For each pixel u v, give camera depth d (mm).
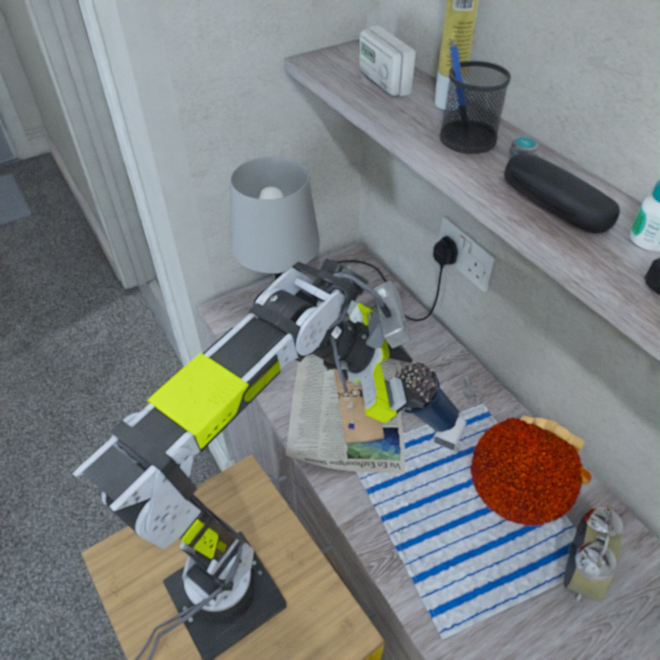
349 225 1426
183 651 853
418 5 960
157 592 911
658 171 711
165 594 909
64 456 1982
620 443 950
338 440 1066
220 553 739
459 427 1048
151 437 564
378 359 750
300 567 937
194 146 1074
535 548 924
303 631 872
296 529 980
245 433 1409
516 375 1125
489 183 776
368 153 1276
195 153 1084
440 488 996
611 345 886
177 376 606
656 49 654
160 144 1037
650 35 654
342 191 1342
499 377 1177
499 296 1076
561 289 932
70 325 2397
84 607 1649
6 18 2703
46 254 2706
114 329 2381
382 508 972
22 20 2109
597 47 716
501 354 1141
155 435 566
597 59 722
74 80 1886
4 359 2275
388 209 1295
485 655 824
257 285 1349
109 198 2227
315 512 1075
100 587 916
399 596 881
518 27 806
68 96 1918
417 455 1040
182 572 917
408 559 915
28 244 2757
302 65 1029
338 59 1045
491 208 738
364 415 1098
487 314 1130
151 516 562
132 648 856
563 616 859
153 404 585
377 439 1063
